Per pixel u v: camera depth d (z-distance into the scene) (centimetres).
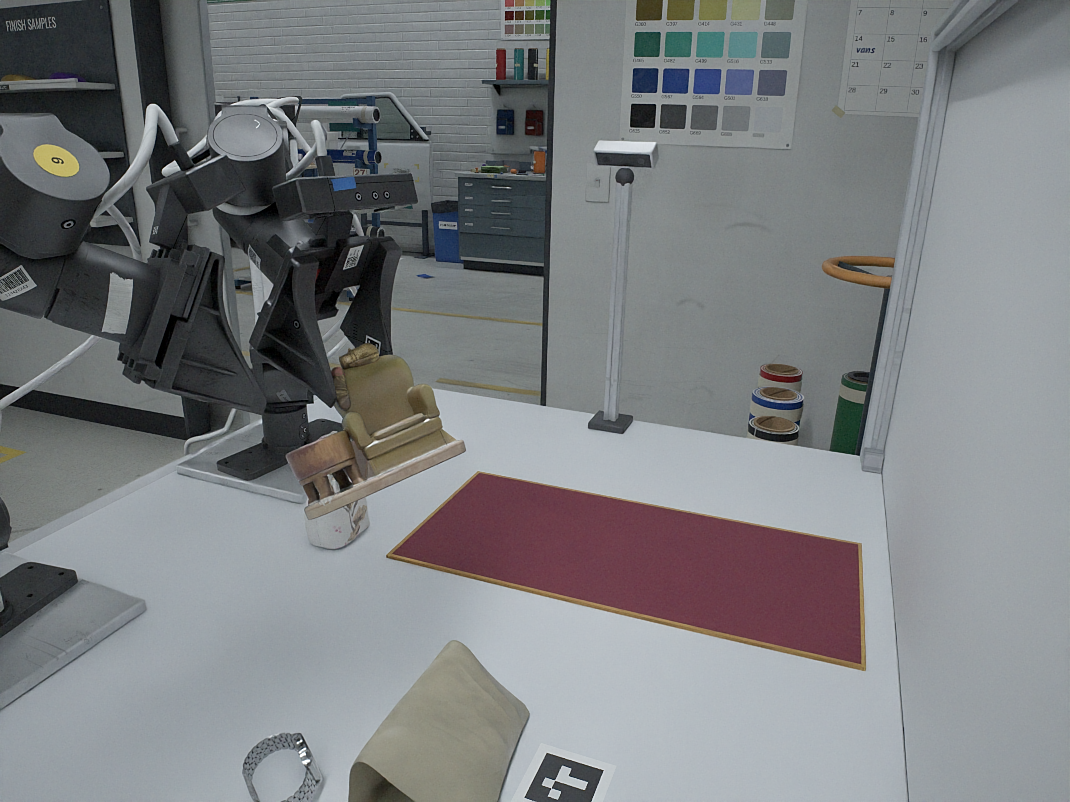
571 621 73.6
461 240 707.4
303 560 82.5
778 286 222.5
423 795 49.1
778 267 220.7
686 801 53.6
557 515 93.0
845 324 219.6
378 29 740.8
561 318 248.3
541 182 662.9
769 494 100.5
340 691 63.4
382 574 80.4
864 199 207.2
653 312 237.5
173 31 276.0
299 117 571.0
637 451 113.0
